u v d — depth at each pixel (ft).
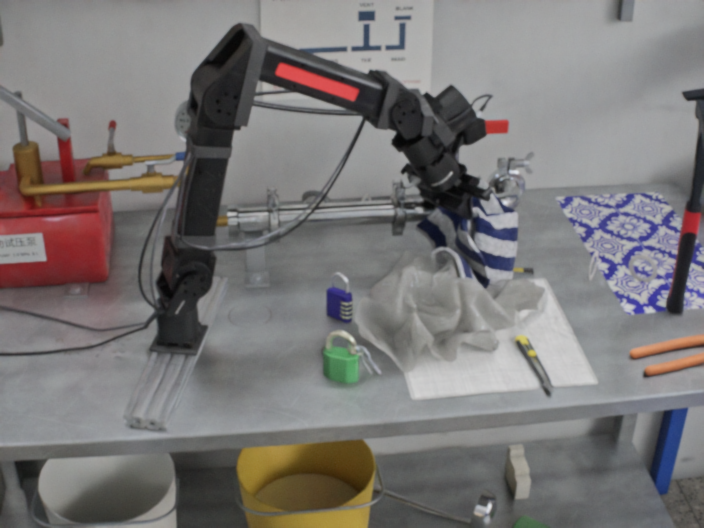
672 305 5.209
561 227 6.004
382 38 5.841
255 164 6.154
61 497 6.217
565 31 5.967
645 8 5.950
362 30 5.802
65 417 4.494
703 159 4.806
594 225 6.023
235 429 4.450
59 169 5.582
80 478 6.332
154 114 5.908
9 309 5.226
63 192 5.230
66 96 5.778
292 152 6.145
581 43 6.018
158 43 5.697
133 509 6.564
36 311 5.214
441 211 5.515
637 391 4.679
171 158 5.235
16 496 6.883
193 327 4.800
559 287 5.445
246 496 5.923
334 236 5.895
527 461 7.270
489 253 5.283
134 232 5.924
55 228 5.247
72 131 5.891
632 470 7.168
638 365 4.851
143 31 5.649
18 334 5.035
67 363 4.838
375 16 5.769
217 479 7.097
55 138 5.898
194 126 4.404
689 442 7.810
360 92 4.537
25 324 5.112
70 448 4.369
